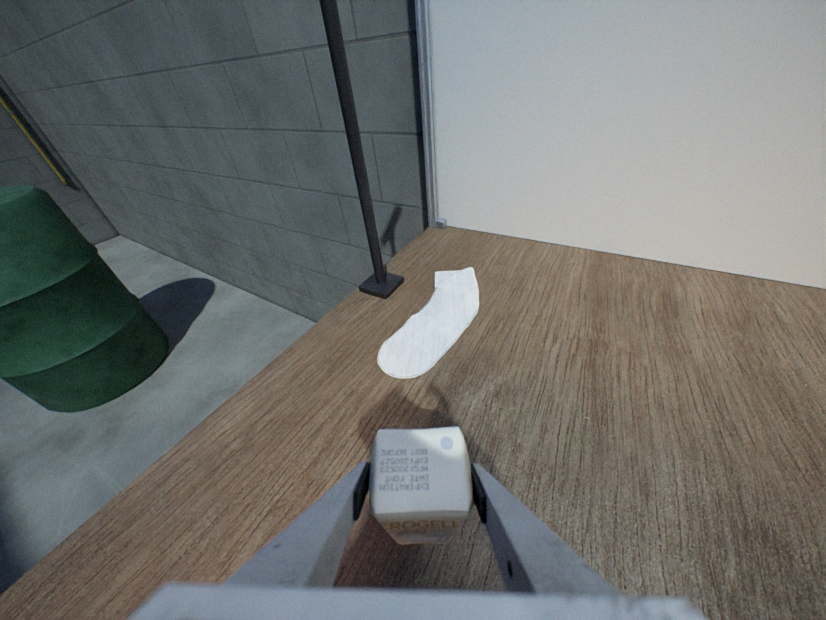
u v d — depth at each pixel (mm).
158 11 1067
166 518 300
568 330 441
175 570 268
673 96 423
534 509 278
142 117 1547
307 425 364
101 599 257
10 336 1186
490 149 585
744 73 381
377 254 516
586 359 400
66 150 2528
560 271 552
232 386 1515
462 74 537
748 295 462
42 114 2339
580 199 556
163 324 1952
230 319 1927
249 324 1872
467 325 465
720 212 468
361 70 798
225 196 1551
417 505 124
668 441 312
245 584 71
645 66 420
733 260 493
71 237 1304
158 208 2152
